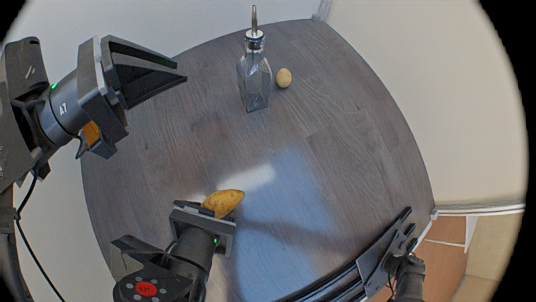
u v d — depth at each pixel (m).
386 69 0.370
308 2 0.394
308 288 0.299
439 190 0.298
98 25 0.167
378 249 0.288
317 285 0.295
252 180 0.354
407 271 0.150
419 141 0.358
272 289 0.301
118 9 0.170
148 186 0.351
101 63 0.069
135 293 0.067
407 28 0.195
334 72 0.417
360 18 0.326
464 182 0.177
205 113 0.387
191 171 0.358
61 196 0.232
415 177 0.349
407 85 0.320
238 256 0.320
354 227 0.328
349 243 0.320
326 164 0.360
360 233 0.324
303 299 0.278
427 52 0.182
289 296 0.296
